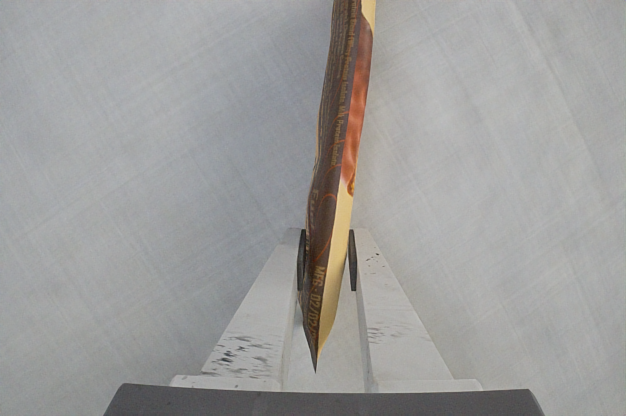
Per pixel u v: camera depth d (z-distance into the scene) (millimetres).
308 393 82
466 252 247
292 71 226
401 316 134
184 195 226
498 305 253
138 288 228
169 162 224
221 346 120
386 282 155
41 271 221
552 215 252
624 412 274
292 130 230
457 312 250
